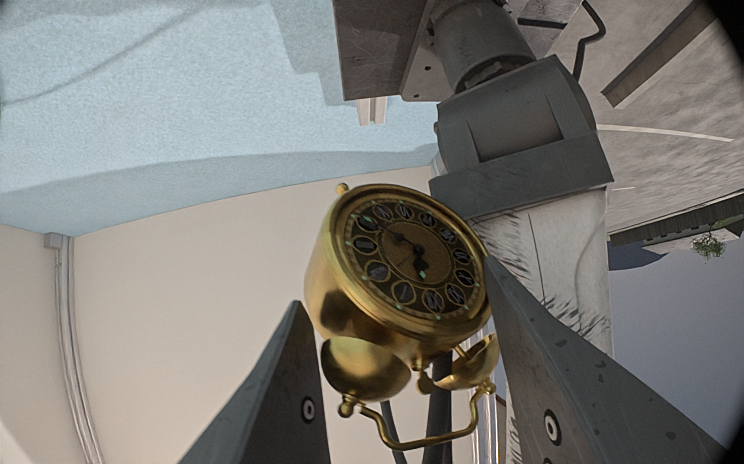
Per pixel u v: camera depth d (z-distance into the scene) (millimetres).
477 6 136
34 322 415
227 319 513
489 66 140
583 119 87
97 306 527
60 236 512
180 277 530
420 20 172
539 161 97
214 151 374
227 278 526
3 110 146
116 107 228
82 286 537
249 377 62
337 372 69
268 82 265
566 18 154
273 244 533
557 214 96
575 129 90
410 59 210
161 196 475
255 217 543
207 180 458
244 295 520
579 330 84
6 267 358
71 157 273
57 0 92
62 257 512
